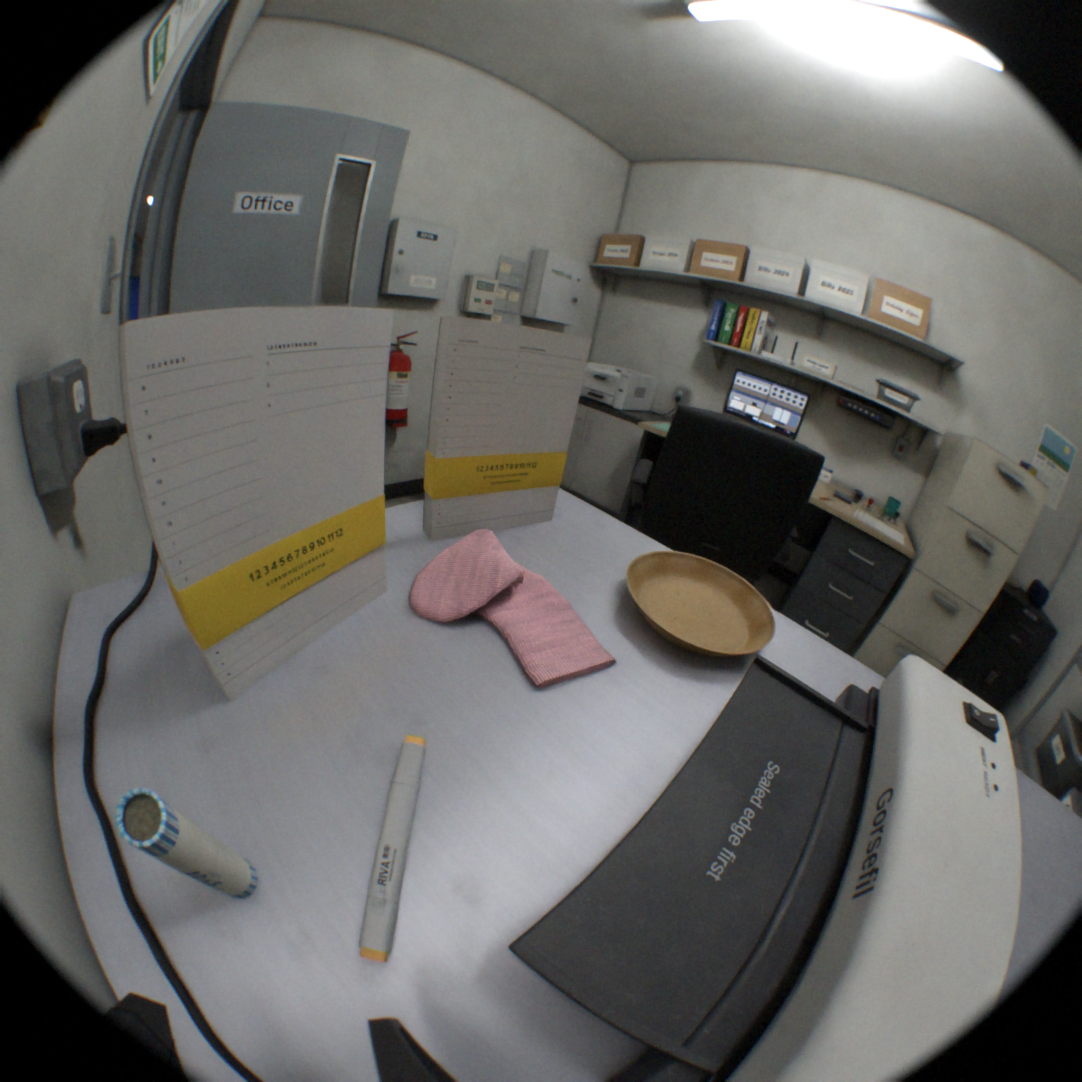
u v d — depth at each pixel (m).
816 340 1.782
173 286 0.794
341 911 0.100
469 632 0.276
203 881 0.067
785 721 0.204
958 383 1.239
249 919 0.077
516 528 0.424
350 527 0.233
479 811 0.163
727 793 0.159
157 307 0.803
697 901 0.108
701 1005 0.063
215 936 0.061
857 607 1.440
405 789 0.154
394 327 1.784
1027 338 0.797
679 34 0.604
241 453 0.146
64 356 0.165
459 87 1.111
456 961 0.093
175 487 0.119
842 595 1.487
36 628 0.108
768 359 1.828
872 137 0.742
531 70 1.078
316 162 0.895
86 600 0.175
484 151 1.471
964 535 1.042
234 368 0.126
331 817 0.139
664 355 2.515
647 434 2.080
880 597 1.351
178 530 0.125
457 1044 0.054
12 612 0.081
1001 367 0.998
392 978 0.078
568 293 2.286
